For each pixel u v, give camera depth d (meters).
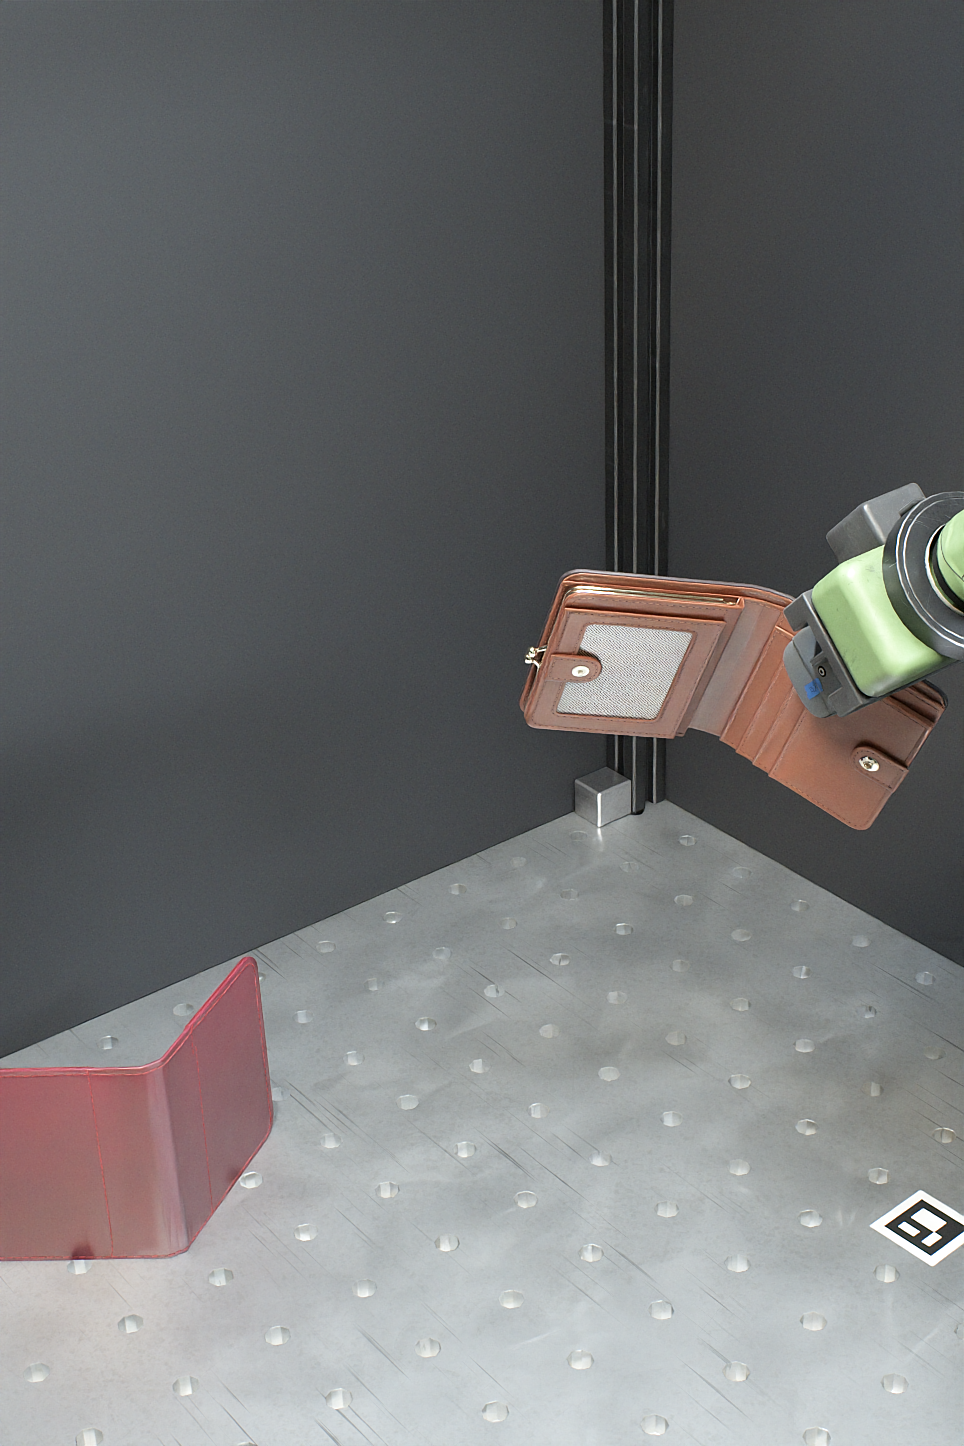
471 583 1.298
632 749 1.404
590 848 1.389
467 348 1.229
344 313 1.165
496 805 1.382
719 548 1.314
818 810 1.316
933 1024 1.205
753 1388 0.961
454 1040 1.206
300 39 1.086
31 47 0.996
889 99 1.090
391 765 1.311
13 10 0.984
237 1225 1.071
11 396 1.056
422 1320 1.007
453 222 1.190
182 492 1.141
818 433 1.211
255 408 1.151
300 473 1.186
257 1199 1.088
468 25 1.148
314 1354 0.989
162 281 1.086
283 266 1.129
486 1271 1.036
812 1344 0.985
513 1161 1.109
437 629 1.294
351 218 1.145
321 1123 1.142
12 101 1.000
